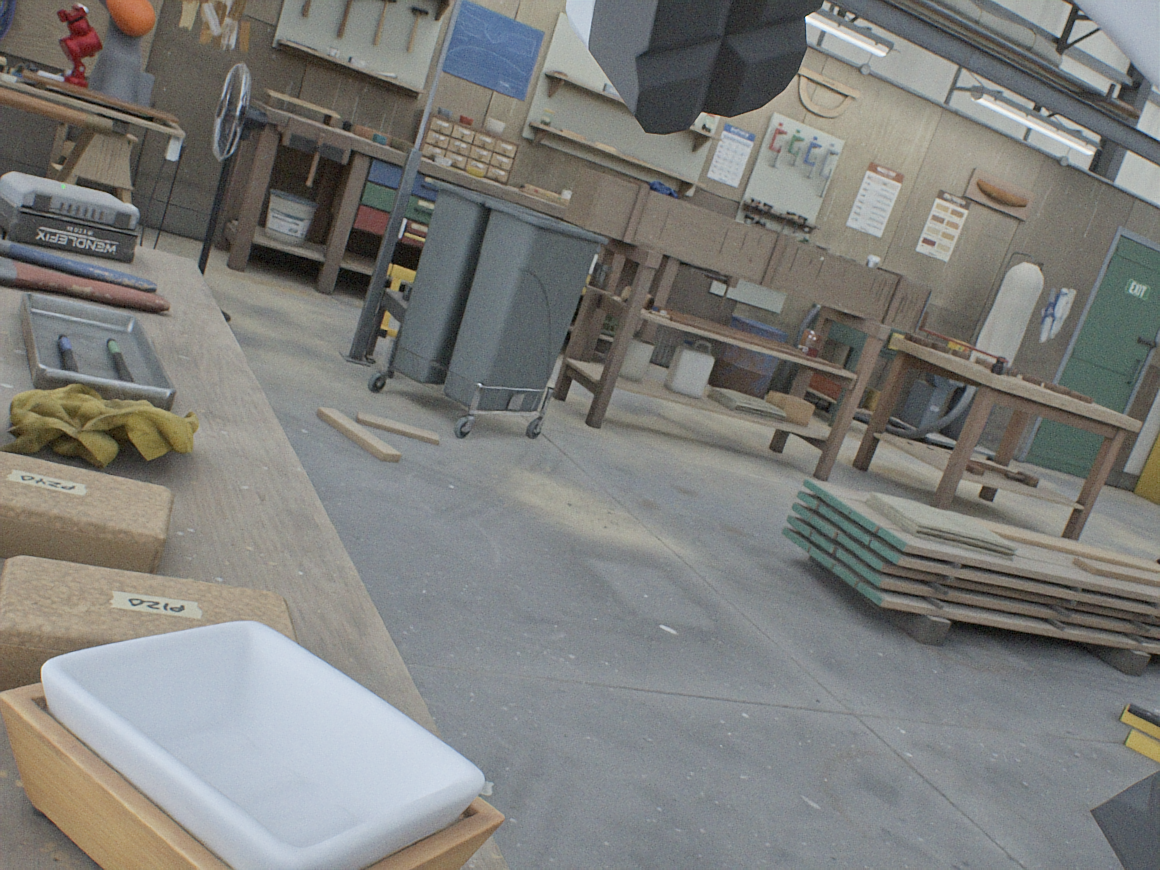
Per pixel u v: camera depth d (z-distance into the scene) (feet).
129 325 3.010
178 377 2.810
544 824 6.549
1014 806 9.020
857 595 13.421
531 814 6.604
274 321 17.450
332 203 22.706
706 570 12.371
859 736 9.347
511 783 6.854
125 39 15.465
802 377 20.737
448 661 8.144
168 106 21.324
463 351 14.469
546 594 10.059
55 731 1.085
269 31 21.576
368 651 1.729
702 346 27.557
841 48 27.251
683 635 10.217
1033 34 27.132
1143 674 14.332
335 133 19.968
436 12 22.571
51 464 1.795
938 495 20.305
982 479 20.681
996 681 12.023
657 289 24.070
